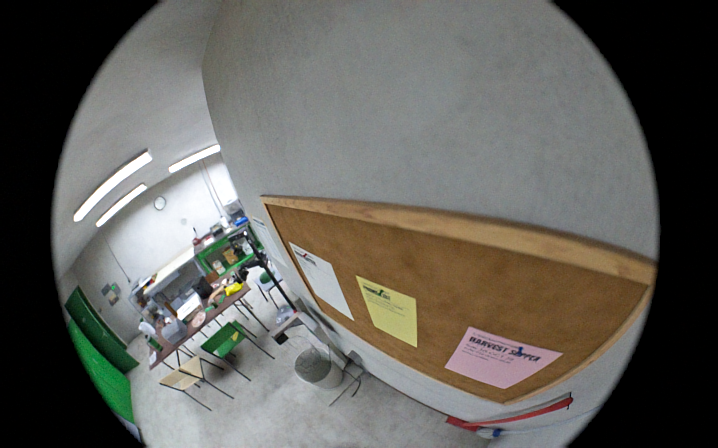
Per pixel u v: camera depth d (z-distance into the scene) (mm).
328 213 307
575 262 81
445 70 104
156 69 222
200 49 325
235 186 822
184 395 951
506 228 128
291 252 616
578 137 53
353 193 268
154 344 864
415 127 156
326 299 642
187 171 2710
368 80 153
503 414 308
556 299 110
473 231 154
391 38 108
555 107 58
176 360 1439
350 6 95
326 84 186
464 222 156
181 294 2471
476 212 159
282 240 606
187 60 336
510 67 66
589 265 68
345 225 304
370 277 341
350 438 811
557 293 108
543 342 133
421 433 741
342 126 212
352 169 243
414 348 396
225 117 481
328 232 356
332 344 1237
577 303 87
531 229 114
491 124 108
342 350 1418
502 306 170
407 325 348
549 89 53
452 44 83
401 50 112
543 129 76
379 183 226
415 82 127
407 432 782
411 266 249
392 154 191
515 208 128
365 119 186
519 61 56
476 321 212
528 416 159
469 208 163
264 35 177
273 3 116
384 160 202
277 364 1561
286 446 714
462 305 218
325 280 524
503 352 195
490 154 122
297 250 551
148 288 1876
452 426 707
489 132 113
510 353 184
